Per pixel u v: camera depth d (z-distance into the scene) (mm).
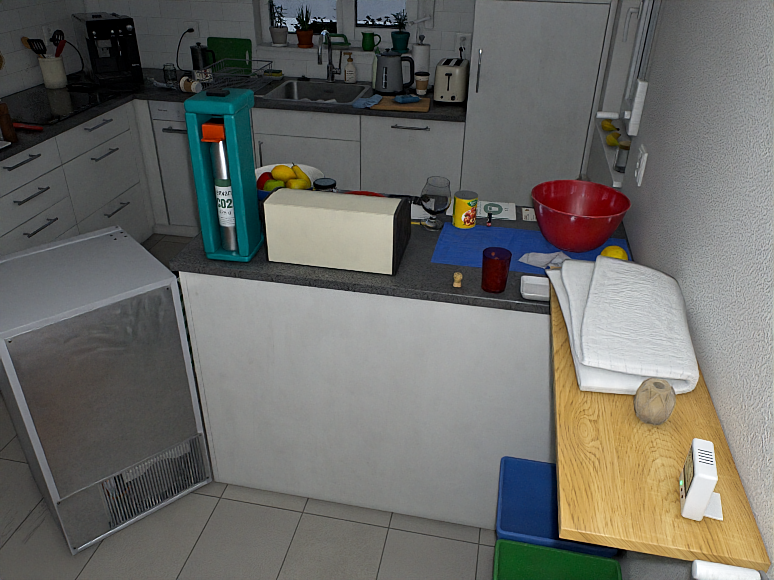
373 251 1750
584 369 1148
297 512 2185
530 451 1927
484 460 1983
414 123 3283
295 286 1798
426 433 1975
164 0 3797
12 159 2724
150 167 3726
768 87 1040
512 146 3241
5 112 2659
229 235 1815
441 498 2105
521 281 1716
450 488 2073
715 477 854
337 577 1974
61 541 2072
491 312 1712
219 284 1848
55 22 3681
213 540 2083
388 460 2066
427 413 1934
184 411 2069
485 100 3154
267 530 2120
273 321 1876
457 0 3478
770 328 929
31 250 1973
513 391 1828
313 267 1812
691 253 1346
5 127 2680
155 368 1930
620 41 2780
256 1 3754
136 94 3470
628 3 2702
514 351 1759
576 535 885
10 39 3370
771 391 903
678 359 1137
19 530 2106
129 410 1930
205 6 3767
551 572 1613
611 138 2547
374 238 1729
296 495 2243
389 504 2170
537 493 1881
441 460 2019
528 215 2144
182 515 2167
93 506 1982
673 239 1496
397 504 2162
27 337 1638
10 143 2667
